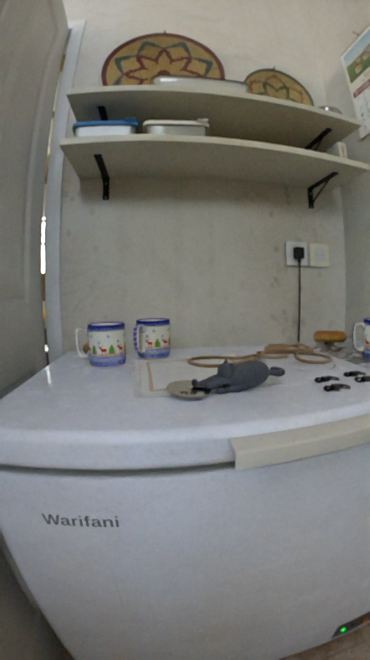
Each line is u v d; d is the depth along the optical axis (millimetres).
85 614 322
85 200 837
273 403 383
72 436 298
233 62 853
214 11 819
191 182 874
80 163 714
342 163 693
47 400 395
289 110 682
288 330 953
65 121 790
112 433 307
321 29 779
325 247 936
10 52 411
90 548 312
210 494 325
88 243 850
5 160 529
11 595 353
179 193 872
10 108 499
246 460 286
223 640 366
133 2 773
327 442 298
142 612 334
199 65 833
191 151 688
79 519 306
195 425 326
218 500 327
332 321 974
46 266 827
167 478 316
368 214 809
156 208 867
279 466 334
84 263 853
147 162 746
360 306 890
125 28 787
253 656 390
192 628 351
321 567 370
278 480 336
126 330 885
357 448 350
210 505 327
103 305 870
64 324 859
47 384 472
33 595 312
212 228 894
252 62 861
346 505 359
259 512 337
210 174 843
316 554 363
